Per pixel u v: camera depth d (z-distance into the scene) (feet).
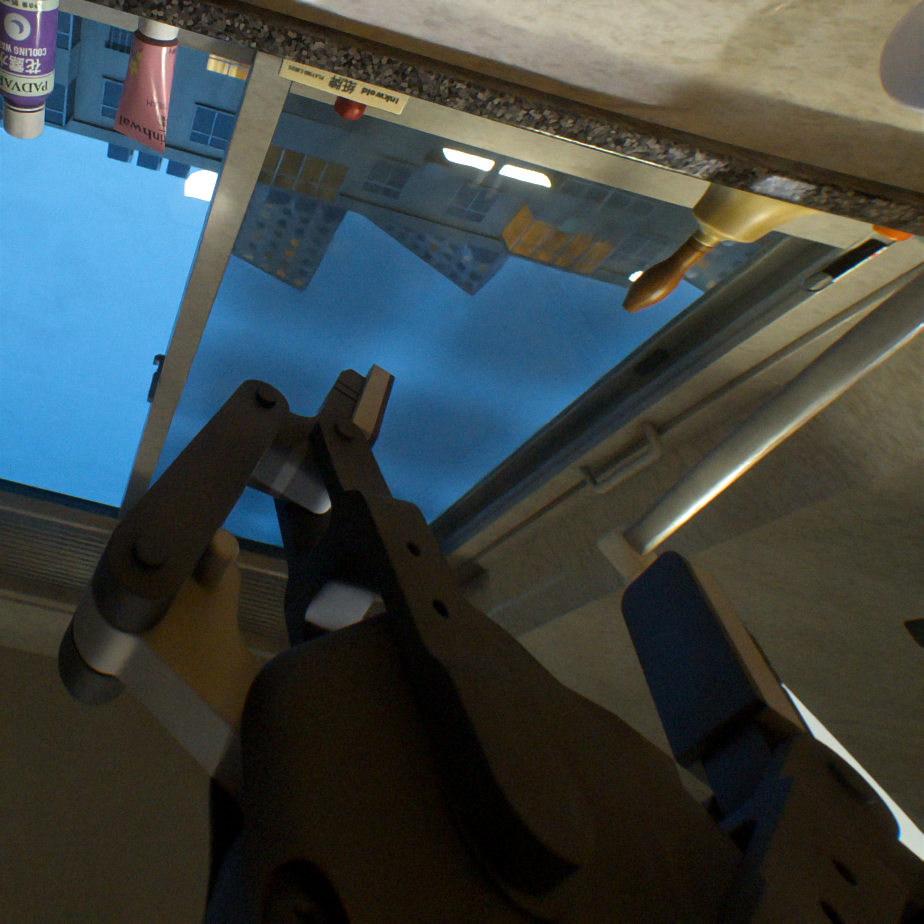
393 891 0.184
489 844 0.198
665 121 1.219
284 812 0.191
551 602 2.894
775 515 2.067
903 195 1.207
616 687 3.271
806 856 0.234
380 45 1.175
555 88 1.203
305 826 0.188
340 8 1.158
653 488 2.515
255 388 0.391
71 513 3.133
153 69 1.309
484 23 1.140
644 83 1.175
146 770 4.198
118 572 0.232
